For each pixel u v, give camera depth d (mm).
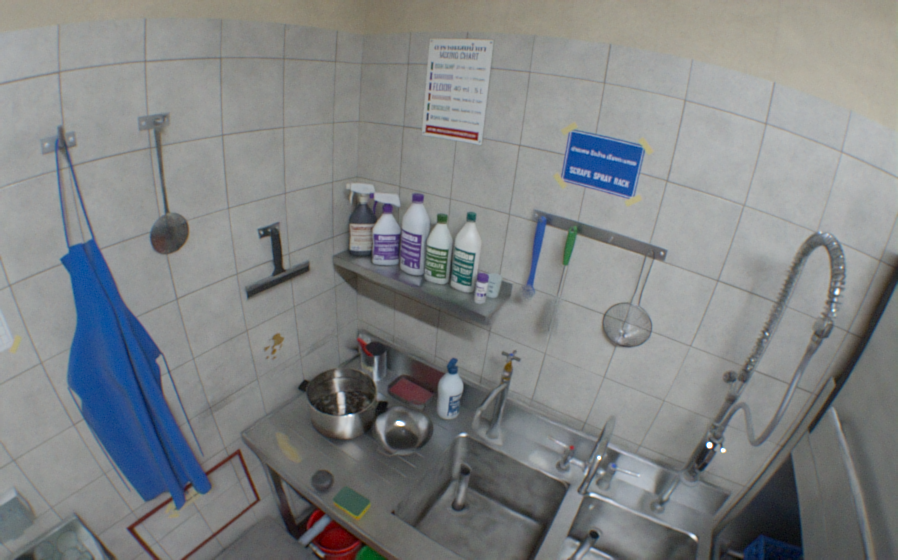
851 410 587
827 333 469
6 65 369
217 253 985
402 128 1197
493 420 1293
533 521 1310
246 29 803
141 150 704
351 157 1313
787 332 793
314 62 1027
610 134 886
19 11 343
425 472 1174
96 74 545
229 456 1183
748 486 969
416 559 910
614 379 1120
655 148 839
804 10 516
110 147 637
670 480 1080
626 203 926
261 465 1381
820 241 547
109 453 782
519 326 1237
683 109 769
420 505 1245
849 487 456
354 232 1304
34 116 462
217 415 1134
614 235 971
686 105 761
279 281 1178
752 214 763
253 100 913
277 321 1265
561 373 1215
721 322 889
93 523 759
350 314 1606
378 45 1124
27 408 577
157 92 684
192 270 930
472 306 1118
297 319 1347
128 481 865
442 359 1472
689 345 958
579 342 1142
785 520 855
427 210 1264
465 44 982
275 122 1001
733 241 810
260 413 1309
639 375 1070
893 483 365
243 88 872
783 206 713
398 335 1554
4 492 509
